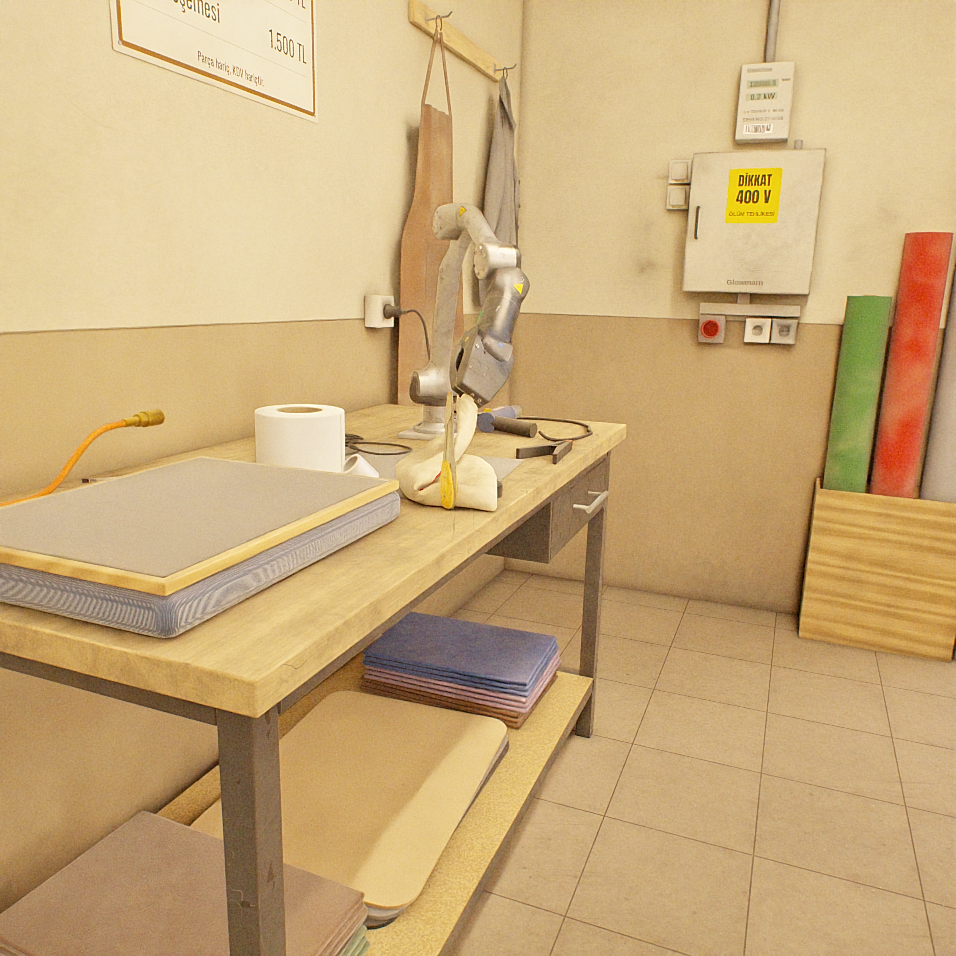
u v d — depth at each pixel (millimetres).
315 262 1896
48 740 1328
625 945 1475
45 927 1074
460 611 2990
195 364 1556
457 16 2461
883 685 2504
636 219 2967
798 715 2309
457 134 2552
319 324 1940
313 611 802
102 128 1297
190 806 1554
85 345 1312
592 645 2101
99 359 1341
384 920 1277
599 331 3102
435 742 1755
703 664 2613
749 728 2232
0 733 1242
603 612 3018
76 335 1293
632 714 2289
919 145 2594
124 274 1371
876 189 2663
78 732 1384
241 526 880
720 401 2986
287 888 1155
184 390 1535
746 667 2601
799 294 2799
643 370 3069
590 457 1688
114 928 1075
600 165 2976
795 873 1672
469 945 1465
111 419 1378
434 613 2797
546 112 3010
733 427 2987
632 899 1588
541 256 3127
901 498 2627
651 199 2933
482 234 1467
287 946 1054
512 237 2832
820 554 2757
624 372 3098
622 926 1519
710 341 2908
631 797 1910
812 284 2792
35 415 1239
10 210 1164
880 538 2675
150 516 908
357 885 1328
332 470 1373
